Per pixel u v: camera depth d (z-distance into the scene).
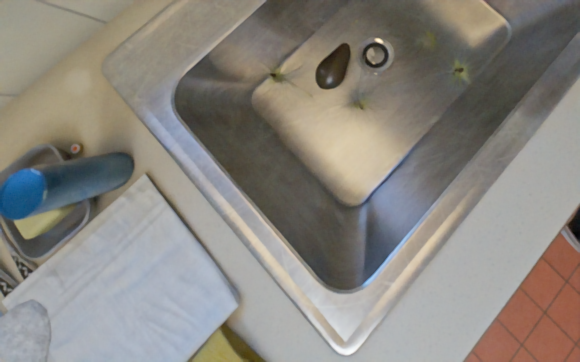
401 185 0.494
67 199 0.286
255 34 0.466
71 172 0.292
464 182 0.362
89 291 0.334
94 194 0.319
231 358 0.308
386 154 0.598
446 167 0.411
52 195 0.270
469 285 0.339
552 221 0.355
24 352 0.316
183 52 0.399
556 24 0.501
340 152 0.599
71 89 0.390
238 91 0.562
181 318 0.328
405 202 0.429
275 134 0.604
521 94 0.401
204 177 0.363
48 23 0.350
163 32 0.406
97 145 0.374
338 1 0.636
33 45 0.356
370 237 0.431
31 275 0.336
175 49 0.400
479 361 1.065
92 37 0.406
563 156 0.372
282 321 0.331
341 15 0.666
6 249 0.347
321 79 0.576
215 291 0.332
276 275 0.338
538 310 1.100
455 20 0.664
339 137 0.606
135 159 0.370
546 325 1.090
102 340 0.323
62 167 0.289
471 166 0.367
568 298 1.109
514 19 0.638
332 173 0.590
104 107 0.385
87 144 0.374
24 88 0.388
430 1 0.674
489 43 0.652
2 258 0.345
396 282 0.338
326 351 0.325
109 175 0.330
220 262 0.345
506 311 1.100
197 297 0.332
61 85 0.391
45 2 0.331
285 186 0.459
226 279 0.338
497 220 0.355
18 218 0.259
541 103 0.384
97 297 0.332
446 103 0.622
